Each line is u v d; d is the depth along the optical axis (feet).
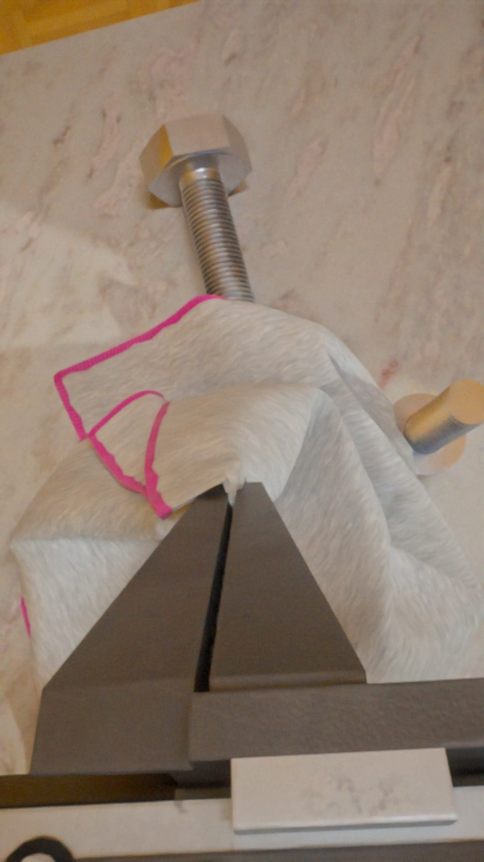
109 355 0.827
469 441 0.842
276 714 0.230
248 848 0.220
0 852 0.225
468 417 0.654
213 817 0.227
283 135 0.935
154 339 0.820
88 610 0.729
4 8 0.869
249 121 0.936
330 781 0.216
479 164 0.948
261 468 0.588
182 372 0.807
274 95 0.951
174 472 0.573
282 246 0.891
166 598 0.333
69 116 0.916
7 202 0.876
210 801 0.230
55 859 0.220
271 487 0.602
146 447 0.643
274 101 0.948
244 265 0.821
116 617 0.316
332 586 0.703
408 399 0.796
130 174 0.901
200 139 0.780
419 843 0.217
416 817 0.208
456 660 0.717
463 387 0.662
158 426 0.678
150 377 0.820
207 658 0.303
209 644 0.310
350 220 0.909
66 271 0.858
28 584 0.723
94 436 0.755
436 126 0.959
